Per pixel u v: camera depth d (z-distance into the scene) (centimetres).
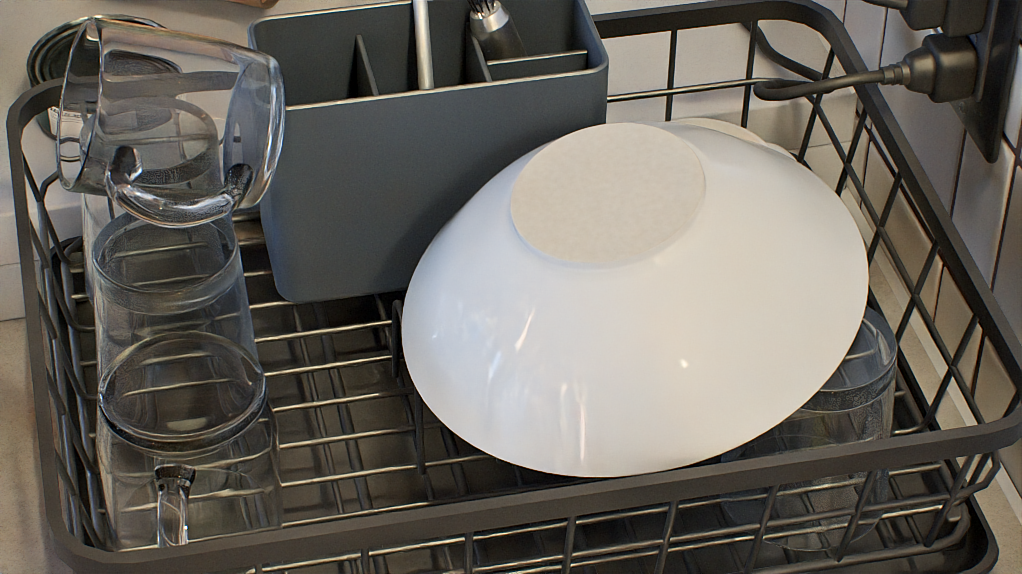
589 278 102.9
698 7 126.6
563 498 99.9
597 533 113.8
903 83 117.2
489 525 100.0
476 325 105.6
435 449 117.8
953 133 123.2
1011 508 121.7
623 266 102.7
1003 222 119.0
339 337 123.8
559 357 103.1
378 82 122.7
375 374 121.8
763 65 137.6
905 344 130.7
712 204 104.4
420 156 116.8
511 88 115.3
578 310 102.9
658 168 105.7
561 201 105.5
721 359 102.5
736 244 103.9
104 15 134.8
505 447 104.7
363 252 120.0
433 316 108.5
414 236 120.0
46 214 121.8
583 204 105.1
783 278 104.3
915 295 116.7
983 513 121.4
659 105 134.6
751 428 102.8
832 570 112.2
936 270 128.3
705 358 102.3
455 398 106.4
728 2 127.0
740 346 102.7
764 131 135.9
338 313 125.2
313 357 122.7
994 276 121.1
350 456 117.1
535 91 115.7
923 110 126.8
